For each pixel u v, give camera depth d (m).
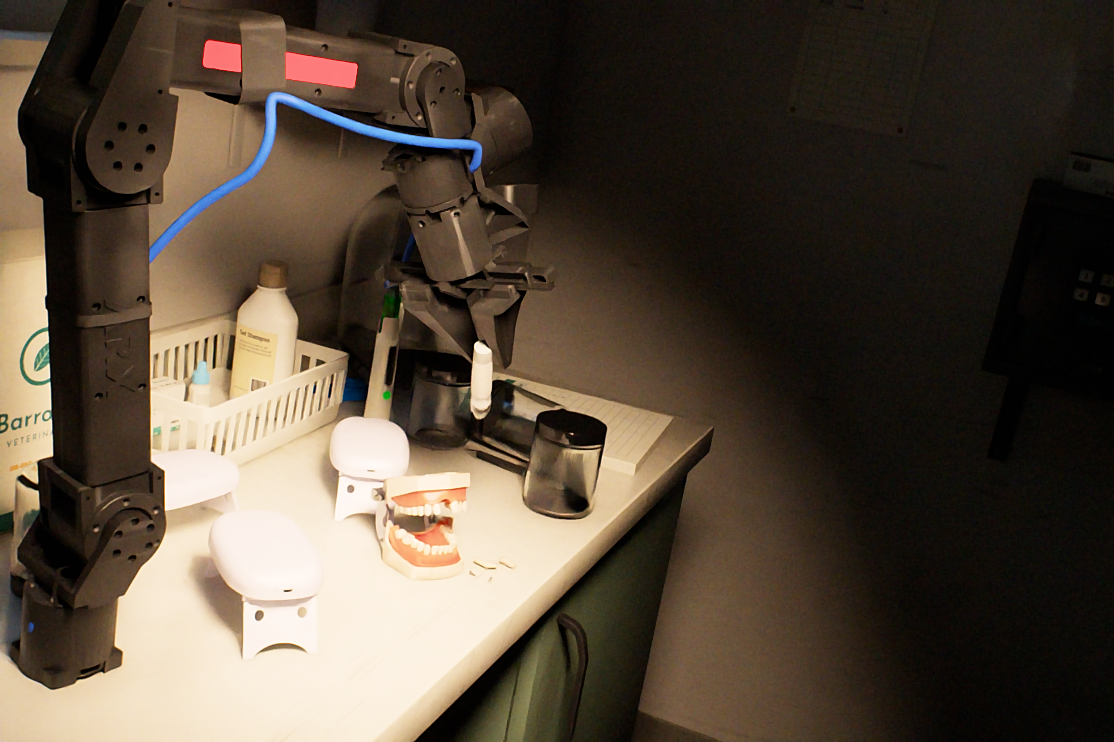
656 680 2.468
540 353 2.430
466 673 0.976
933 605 2.233
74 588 0.809
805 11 2.124
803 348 2.234
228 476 1.068
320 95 0.846
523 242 2.371
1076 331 1.800
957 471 2.173
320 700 0.870
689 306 2.299
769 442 2.290
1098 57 1.970
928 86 2.073
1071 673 2.164
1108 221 1.765
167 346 1.358
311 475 1.255
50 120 0.738
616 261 2.336
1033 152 2.032
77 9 0.758
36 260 0.979
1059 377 1.826
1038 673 2.186
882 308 2.169
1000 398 2.123
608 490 1.354
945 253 2.112
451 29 1.884
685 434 1.590
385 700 0.884
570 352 2.406
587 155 2.318
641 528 1.493
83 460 0.801
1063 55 1.988
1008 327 1.829
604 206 2.324
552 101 2.324
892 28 2.074
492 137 0.973
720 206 2.242
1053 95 2.005
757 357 2.269
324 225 1.689
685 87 2.226
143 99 0.733
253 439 1.316
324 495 1.212
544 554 1.167
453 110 0.923
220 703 0.847
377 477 1.156
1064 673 2.169
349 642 0.953
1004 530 2.162
